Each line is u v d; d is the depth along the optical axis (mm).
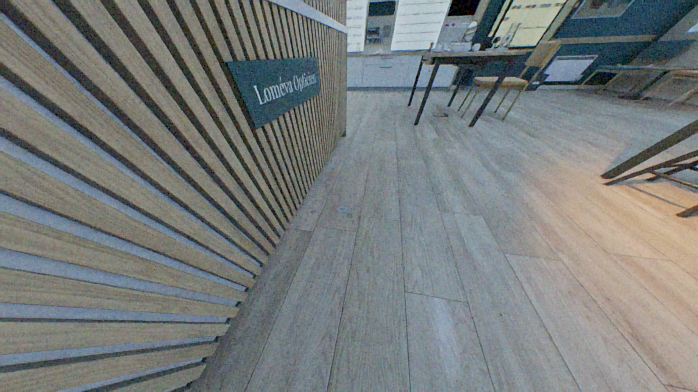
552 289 621
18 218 160
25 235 165
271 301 613
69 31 169
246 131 421
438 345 511
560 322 546
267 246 612
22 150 168
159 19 232
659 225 829
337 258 736
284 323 562
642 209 912
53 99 167
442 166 1300
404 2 3003
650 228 817
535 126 1916
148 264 267
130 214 254
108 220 217
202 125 314
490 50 1476
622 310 567
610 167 1235
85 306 210
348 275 679
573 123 1962
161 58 241
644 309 568
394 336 529
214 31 305
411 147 1571
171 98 260
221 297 445
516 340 515
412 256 734
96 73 189
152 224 283
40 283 177
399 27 3256
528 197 1008
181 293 351
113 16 204
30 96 166
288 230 859
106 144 206
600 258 708
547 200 984
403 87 3814
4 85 155
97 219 208
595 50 3105
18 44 147
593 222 853
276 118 549
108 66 196
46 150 168
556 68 3323
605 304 581
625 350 492
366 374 468
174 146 275
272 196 588
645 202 952
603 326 536
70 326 201
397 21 3198
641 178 1125
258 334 541
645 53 2893
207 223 371
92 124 192
